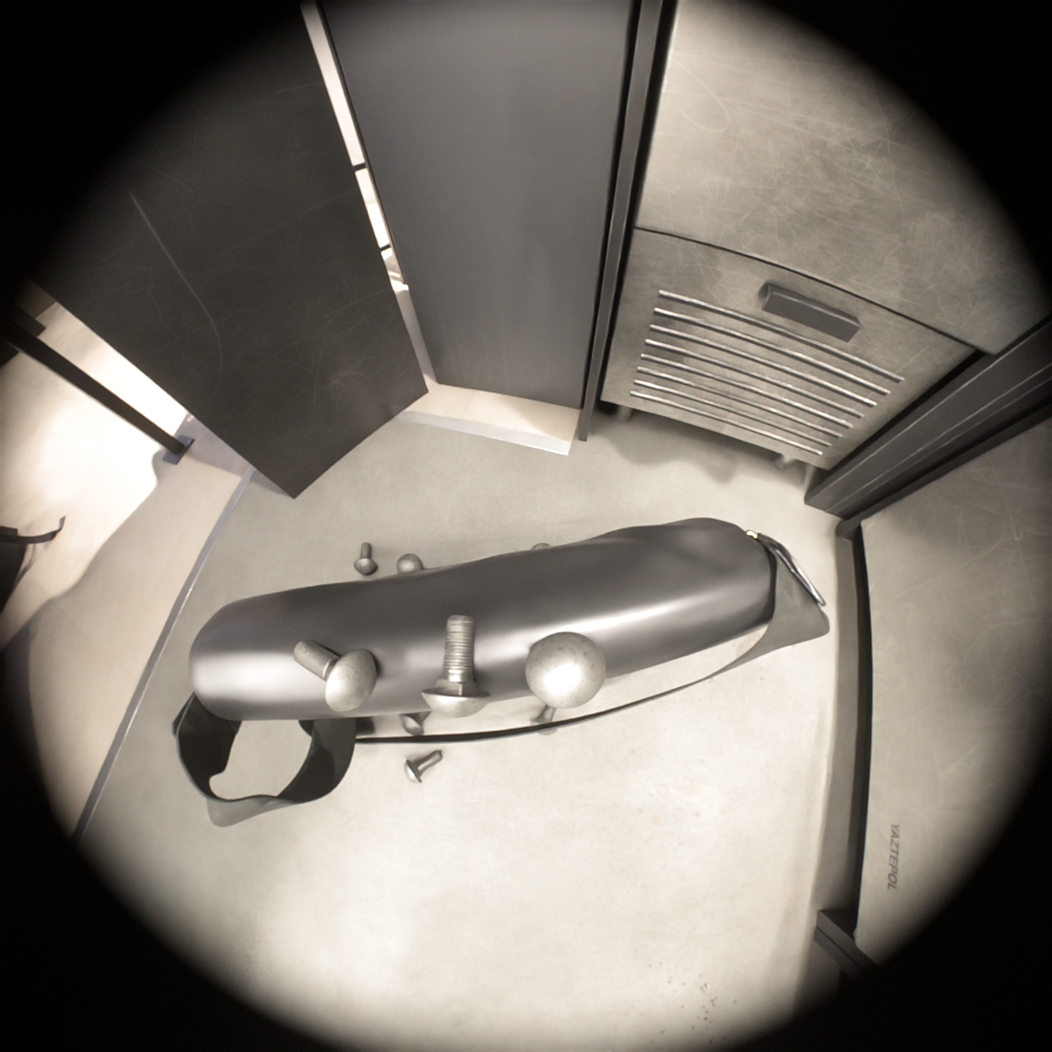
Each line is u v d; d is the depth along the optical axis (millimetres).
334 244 277
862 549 417
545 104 181
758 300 251
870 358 246
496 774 323
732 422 396
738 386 347
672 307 292
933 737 197
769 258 201
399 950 231
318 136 194
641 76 128
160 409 595
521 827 297
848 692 338
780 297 228
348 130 851
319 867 265
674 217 201
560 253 305
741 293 252
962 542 220
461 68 166
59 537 448
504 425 520
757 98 120
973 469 218
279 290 269
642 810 301
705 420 415
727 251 224
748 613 159
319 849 275
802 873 252
